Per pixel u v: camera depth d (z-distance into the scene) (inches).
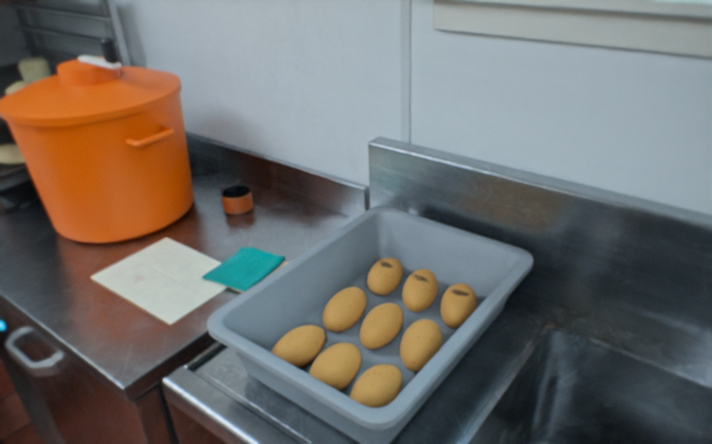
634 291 41.50
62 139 49.81
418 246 49.66
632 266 40.77
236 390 39.30
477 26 42.81
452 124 48.63
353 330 44.16
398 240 50.85
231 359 42.02
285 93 59.75
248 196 60.69
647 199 41.08
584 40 38.52
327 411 34.84
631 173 41.00
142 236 57.54
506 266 44.84
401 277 48.30
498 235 46.88
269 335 42.35
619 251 40.91
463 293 43.92
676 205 40.00
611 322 43.77
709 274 37.66
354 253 49.06
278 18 55.87
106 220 54.70
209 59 65.14
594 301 43.91
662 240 38.64
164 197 56.97
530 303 46.43
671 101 37.41
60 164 51.27
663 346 41.48
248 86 62.93
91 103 49.95
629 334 42.74
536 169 45.53
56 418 59.72
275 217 59.96
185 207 60.47
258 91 62.25
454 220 49.08
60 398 54.63
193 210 62.09
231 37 61.26
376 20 48.94
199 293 48.59
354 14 50.09
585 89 40.51
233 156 67.66
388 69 50.33
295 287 43.85
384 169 51.61
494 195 45.48
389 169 51.23
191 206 62.94
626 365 41.21
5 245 57.04
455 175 47.01
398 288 48.72
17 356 50.74
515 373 39.69
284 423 36.64
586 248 42.43
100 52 79.24
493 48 43.47
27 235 58.65
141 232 56.69
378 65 50.82
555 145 43.68
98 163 51.50
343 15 50.87
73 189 52.68
